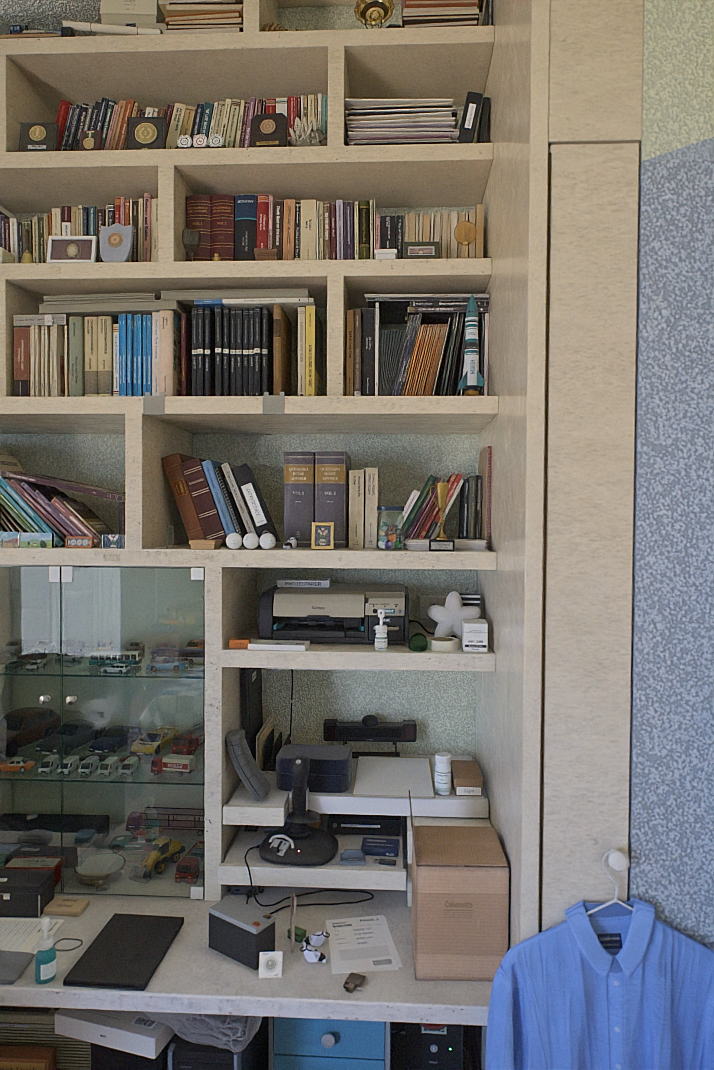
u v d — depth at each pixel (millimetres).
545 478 1405
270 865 1823
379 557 1829
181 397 1845
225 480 2042
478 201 2211
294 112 2072
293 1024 1882
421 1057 1980
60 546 1934
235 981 1550
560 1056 1389
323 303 2235
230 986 1533
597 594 1408
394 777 2039
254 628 2211
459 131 1990
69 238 2032
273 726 2319
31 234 2120
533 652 1417
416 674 2292
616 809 1416
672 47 1378
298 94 2191
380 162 1971
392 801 1927
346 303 2090
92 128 2106
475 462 2267
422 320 2106
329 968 1597
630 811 1424
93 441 2327
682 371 1388
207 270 1994
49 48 2002
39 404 1864
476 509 2044
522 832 1427
